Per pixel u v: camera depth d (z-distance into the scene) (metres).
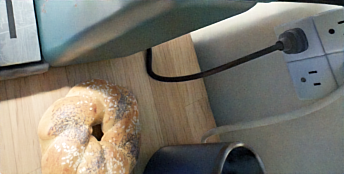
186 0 0.129
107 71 0.274
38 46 0.207
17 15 0.204
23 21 0.205
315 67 0.293
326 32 0.285
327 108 0.326
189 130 0.331
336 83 0.284
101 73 0.268
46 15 0.205
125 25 0.151
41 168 0.211
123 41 0.183
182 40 0.372
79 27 0.174
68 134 0.207
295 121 0.350
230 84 0.407
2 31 0.194
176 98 0.331
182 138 0.319
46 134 0.202
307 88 0.300
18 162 0.203
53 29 0.198
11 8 0.202
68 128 0.209
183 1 0.129
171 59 0.345
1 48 0.190
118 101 0.240
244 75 0.391
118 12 0.148
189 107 0.343
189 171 0.229
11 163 0.200
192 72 0.367
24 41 0.202
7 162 0.199
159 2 0.130
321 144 0.333
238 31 0.393
